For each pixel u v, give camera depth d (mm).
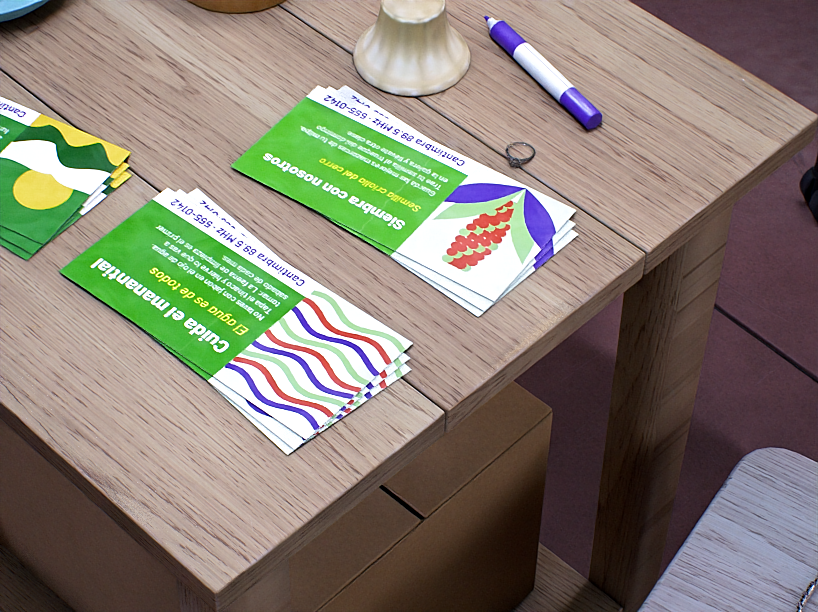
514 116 1398
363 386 1230
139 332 1262
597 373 2199
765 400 2177
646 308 1527
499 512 1650
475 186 1347
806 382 2194
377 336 1258
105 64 1429
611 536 1749
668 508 1733
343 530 1537
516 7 1476
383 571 1541
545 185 1356
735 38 2575
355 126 1385
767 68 2537
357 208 1332
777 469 1548
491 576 1713
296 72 1425
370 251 1310
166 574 1569
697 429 2149
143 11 1468
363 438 1208
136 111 1396
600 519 1747
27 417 1215
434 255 1304
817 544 1502
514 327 1268
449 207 1334
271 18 1464
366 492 1203
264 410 1217
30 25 1456
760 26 2592
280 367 1240
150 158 1365
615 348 2223
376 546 1527
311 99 1402
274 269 1294
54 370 1240
